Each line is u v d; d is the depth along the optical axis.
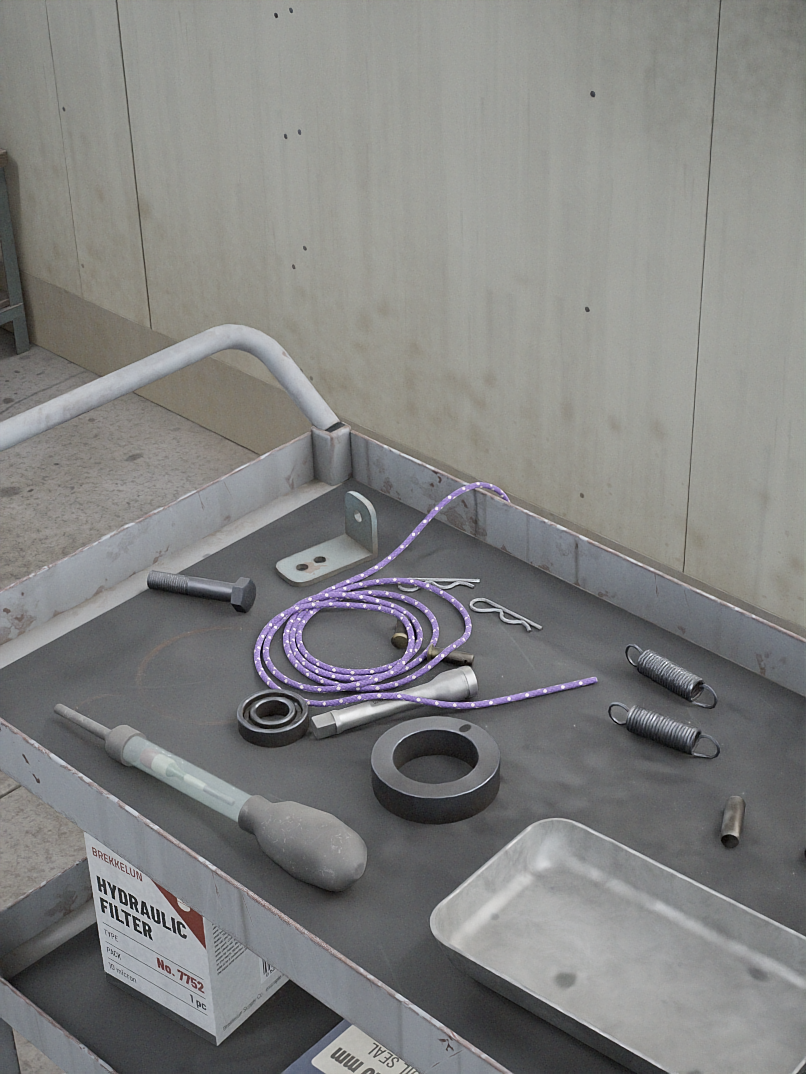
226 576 1.575
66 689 1.451
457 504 1.619
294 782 1.353
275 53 2.948
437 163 2.797
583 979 1.166
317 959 1.165
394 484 1.669
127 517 3.255
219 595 1.529
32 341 3.808
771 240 2.429
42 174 3.541
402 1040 1.132
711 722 1.398
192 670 1.468
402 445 3.119
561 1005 1.149
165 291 3.417
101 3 3.204
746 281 2.484
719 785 1.338
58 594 1.530
